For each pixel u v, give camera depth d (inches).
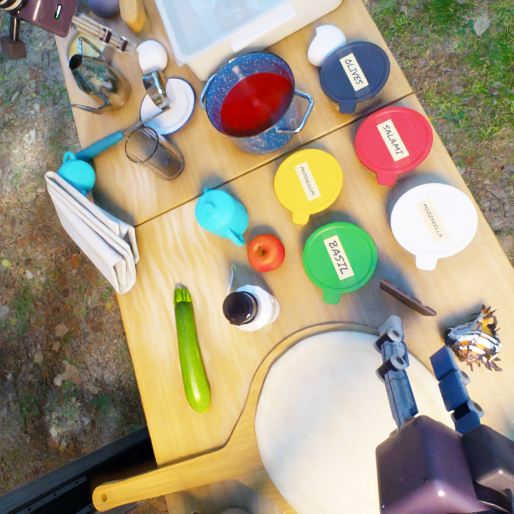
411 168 20.06
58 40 34.46
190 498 23.37
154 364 25.72
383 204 22.43
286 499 20.57
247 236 25.00
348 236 20.61
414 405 11.74
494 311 18.37
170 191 27.62
